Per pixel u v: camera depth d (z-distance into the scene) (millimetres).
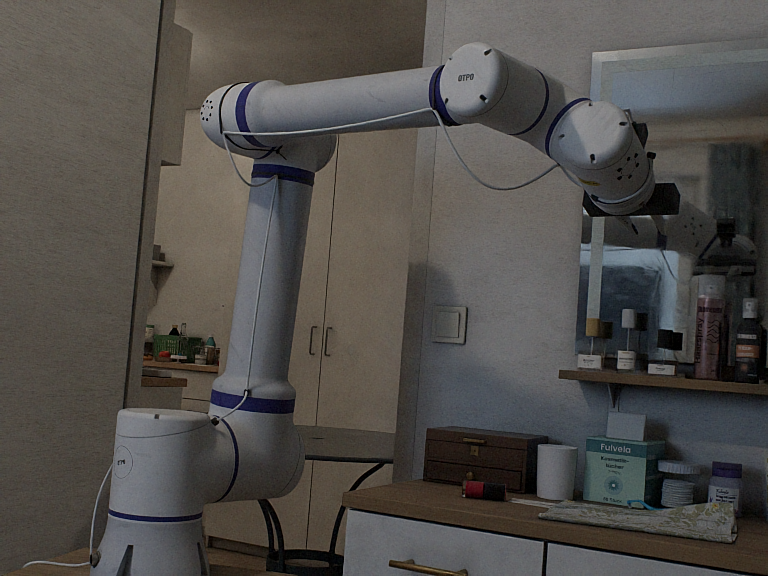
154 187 2695
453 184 2138
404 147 4374
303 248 1788
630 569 1418
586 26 2025
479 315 2078
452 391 2091
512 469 1818
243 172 4800
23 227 2245
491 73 1243
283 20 4092
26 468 2276
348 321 4426
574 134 1309
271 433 1733
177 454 1586
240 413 1717
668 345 1798
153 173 2672
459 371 2088
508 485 1815
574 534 1461
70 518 2402
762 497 1774
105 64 2456
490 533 1528
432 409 2110
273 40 4368
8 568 2239
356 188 4475
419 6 3811
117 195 2508
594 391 1942
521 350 2025
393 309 4320
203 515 4919
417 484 1833
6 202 2200
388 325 4325
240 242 4767
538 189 2042
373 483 4284
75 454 2410
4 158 2191
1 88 2178
